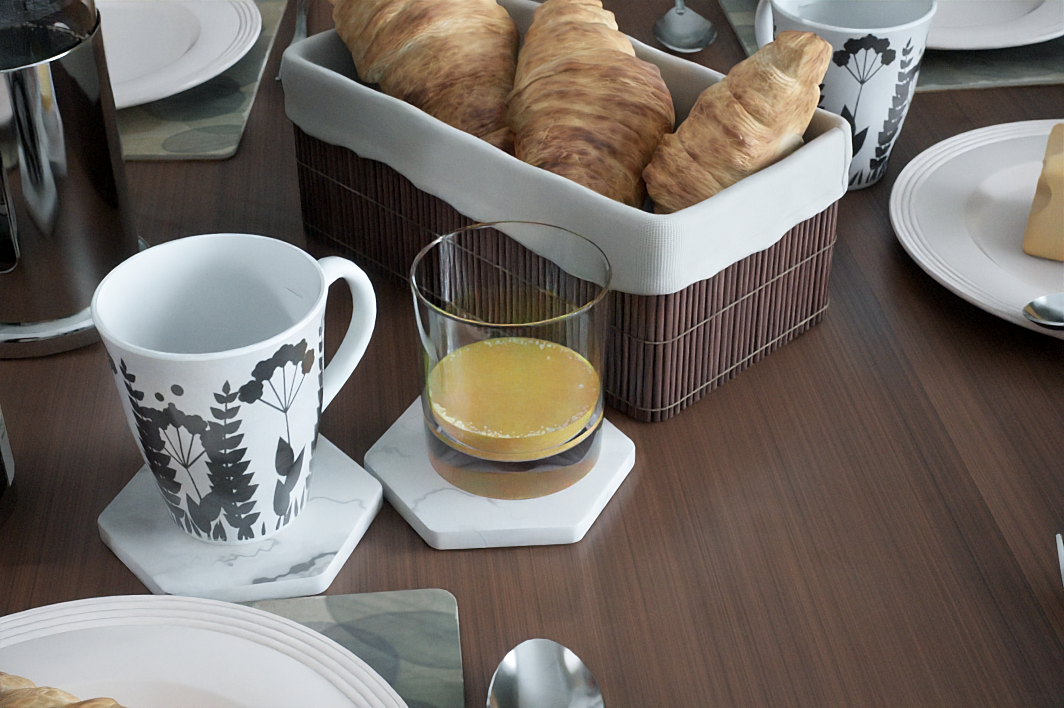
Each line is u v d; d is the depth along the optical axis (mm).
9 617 578
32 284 740
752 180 682
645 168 733
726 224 675
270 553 625
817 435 700
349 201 805
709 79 769
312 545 629
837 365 744
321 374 610
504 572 630
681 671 586
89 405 724
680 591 620
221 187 891
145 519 643
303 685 552
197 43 1004
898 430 703
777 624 605
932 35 997
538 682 575
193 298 636
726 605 614
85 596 621
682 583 624
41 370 747
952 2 1067
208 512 613
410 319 780
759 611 611
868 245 833
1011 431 701
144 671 561
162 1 1066
